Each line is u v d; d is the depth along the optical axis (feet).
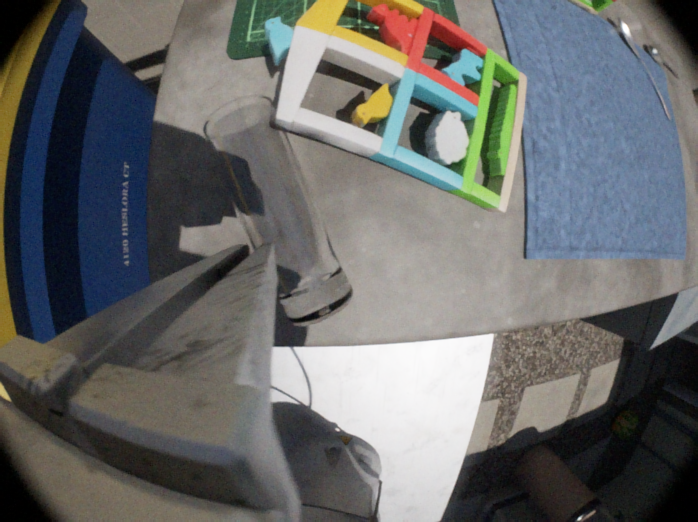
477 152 0.628
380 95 0.557
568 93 0.708
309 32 0.476
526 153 0.721
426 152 0.716
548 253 0.759
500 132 0.650
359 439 1.181
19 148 0.408
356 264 0.735
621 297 0.828
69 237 0.784
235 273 0.267
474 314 0.774
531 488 3.639
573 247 0.765
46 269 0.642
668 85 0.754
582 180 0.744
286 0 0.621
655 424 4.746
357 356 1.144
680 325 1.878
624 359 4.405
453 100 0.590
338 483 0.908
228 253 0.349
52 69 0.441
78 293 0.836
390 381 1.167
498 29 0.683
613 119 0.732
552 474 3.479
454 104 0.595
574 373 4.258
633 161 0.757
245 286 0.232
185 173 0.676
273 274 0.365
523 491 4.255
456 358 1.179
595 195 0.754
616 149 0.745
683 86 0.767
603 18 0.688
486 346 1.185
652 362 4.633
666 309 1.718
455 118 0.607
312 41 0.482
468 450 4.217
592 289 0.806
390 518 1.291
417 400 1.189
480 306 0.772
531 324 0.799
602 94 0.718
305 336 0.746
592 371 4.302
